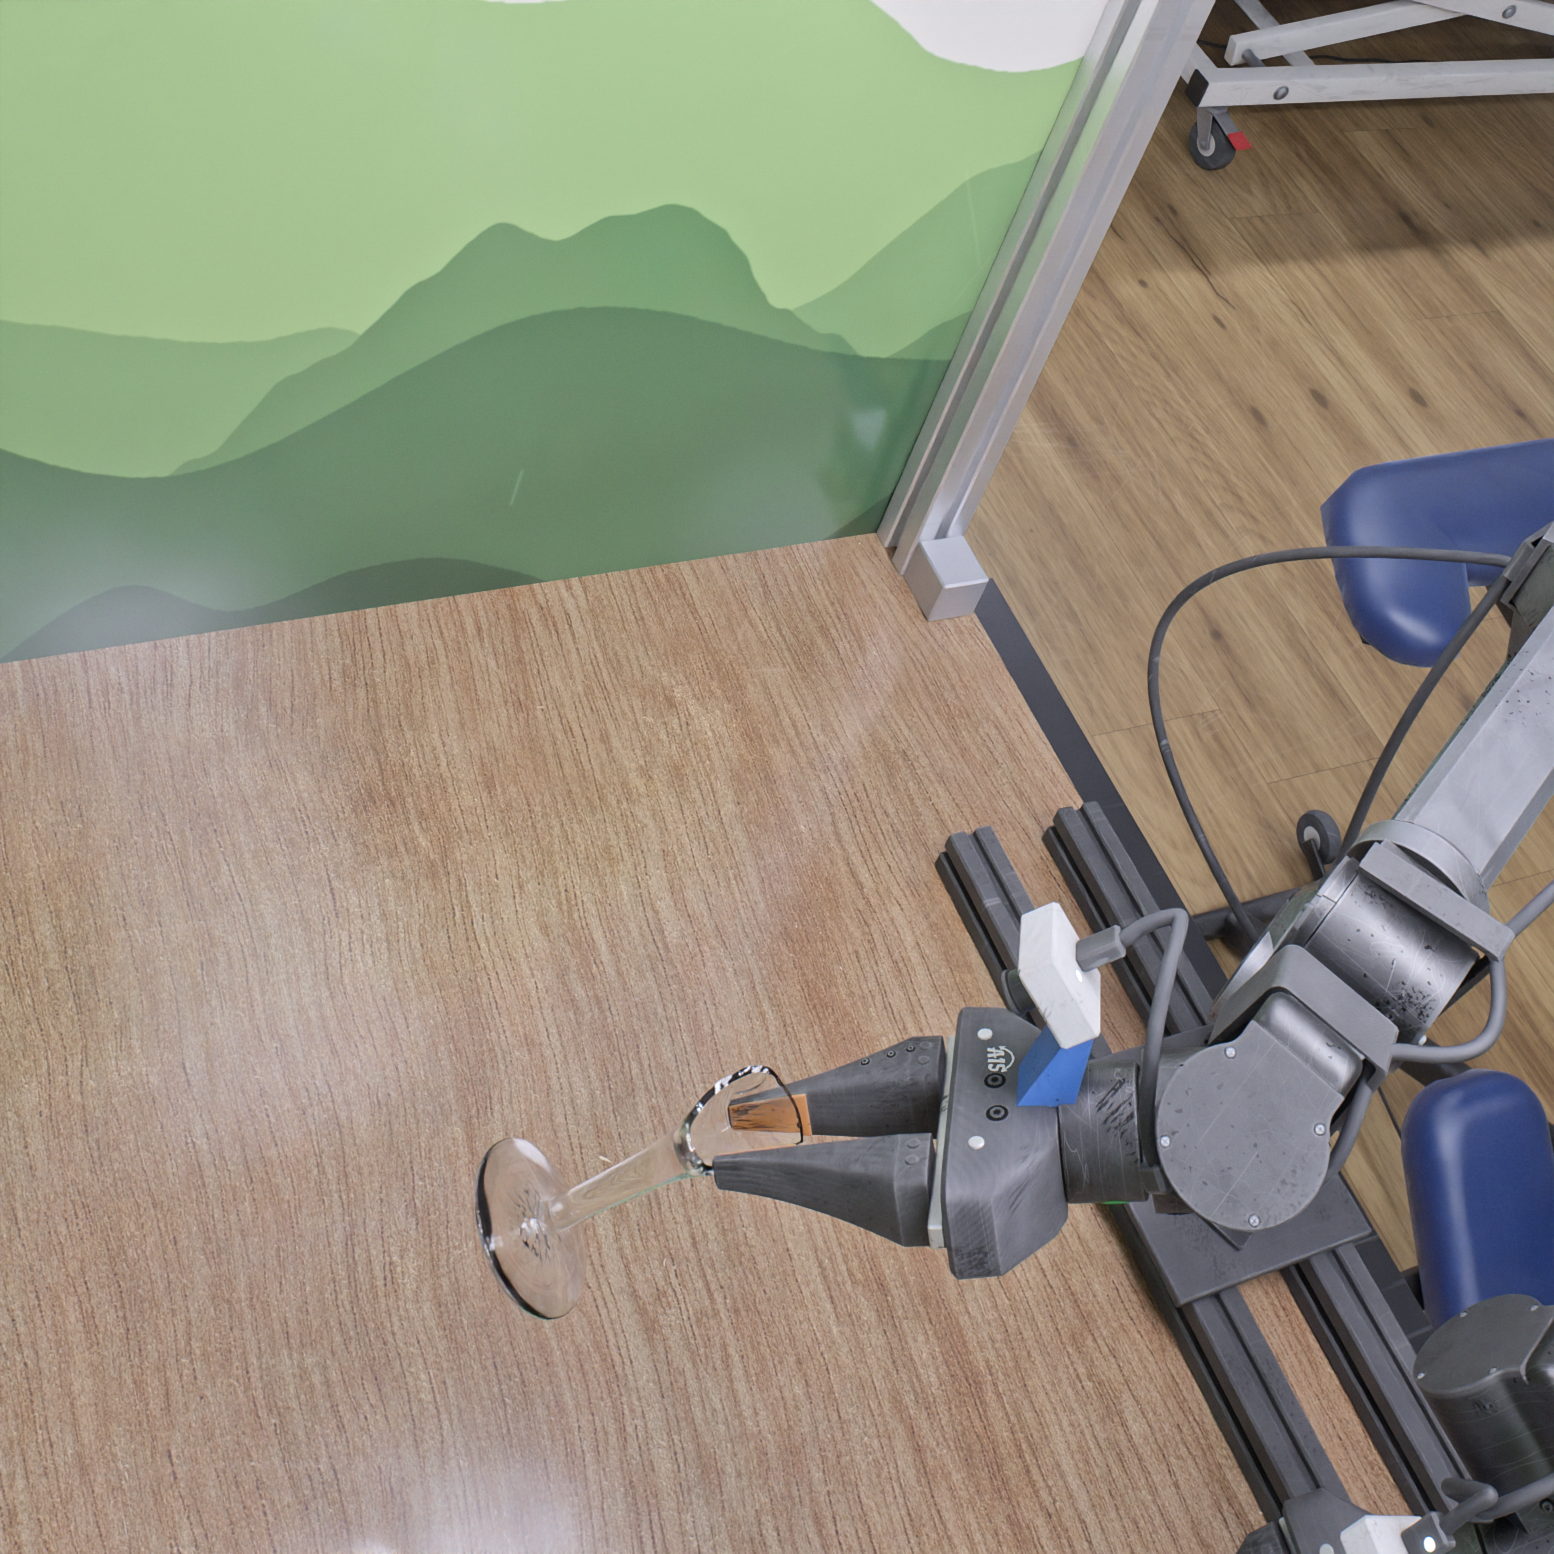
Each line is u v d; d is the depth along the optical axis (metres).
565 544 1.366
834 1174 0.805
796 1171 0.814
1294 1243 1.131
